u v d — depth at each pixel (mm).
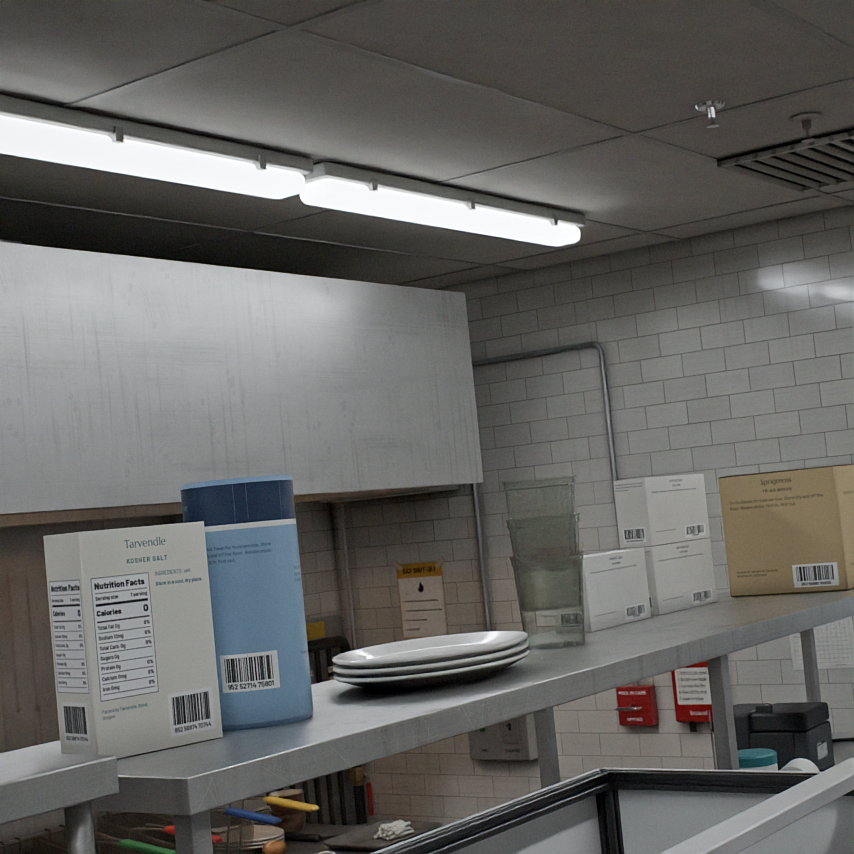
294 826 5029
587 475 5327
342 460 4238
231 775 1440
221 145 3241
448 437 4663
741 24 2802
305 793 5589
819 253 4828
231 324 3937
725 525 3045
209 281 3889
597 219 4609
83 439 3491
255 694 1704
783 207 4703
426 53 2797
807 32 2878
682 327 5110
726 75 3139
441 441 4631
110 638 1566
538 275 5441
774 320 4918
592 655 2153
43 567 4814
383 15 2564
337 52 2741
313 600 5859
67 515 4716
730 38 2883
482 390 5584
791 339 4885
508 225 4158
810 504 2950
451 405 4696
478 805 5603
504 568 5532
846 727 4782
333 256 4807
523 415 5481
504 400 5528
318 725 1676
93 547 1565
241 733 1670
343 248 4685
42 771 1308
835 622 4800
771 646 4929
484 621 5584
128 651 1578
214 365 3868
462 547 5640
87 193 3636
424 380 4597
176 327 3774
